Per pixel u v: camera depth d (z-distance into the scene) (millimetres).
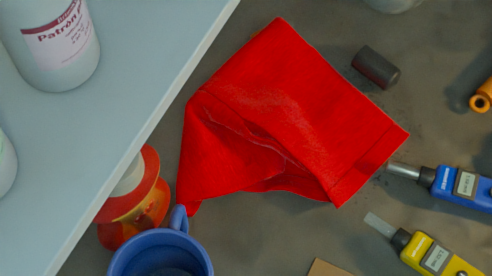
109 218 793
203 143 925
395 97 978
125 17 572
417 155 950
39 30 478
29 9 458
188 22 570
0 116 544
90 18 526
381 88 967
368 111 964
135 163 754
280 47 979
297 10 1022
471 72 989
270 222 921
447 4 1024
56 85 539
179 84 562
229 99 937
